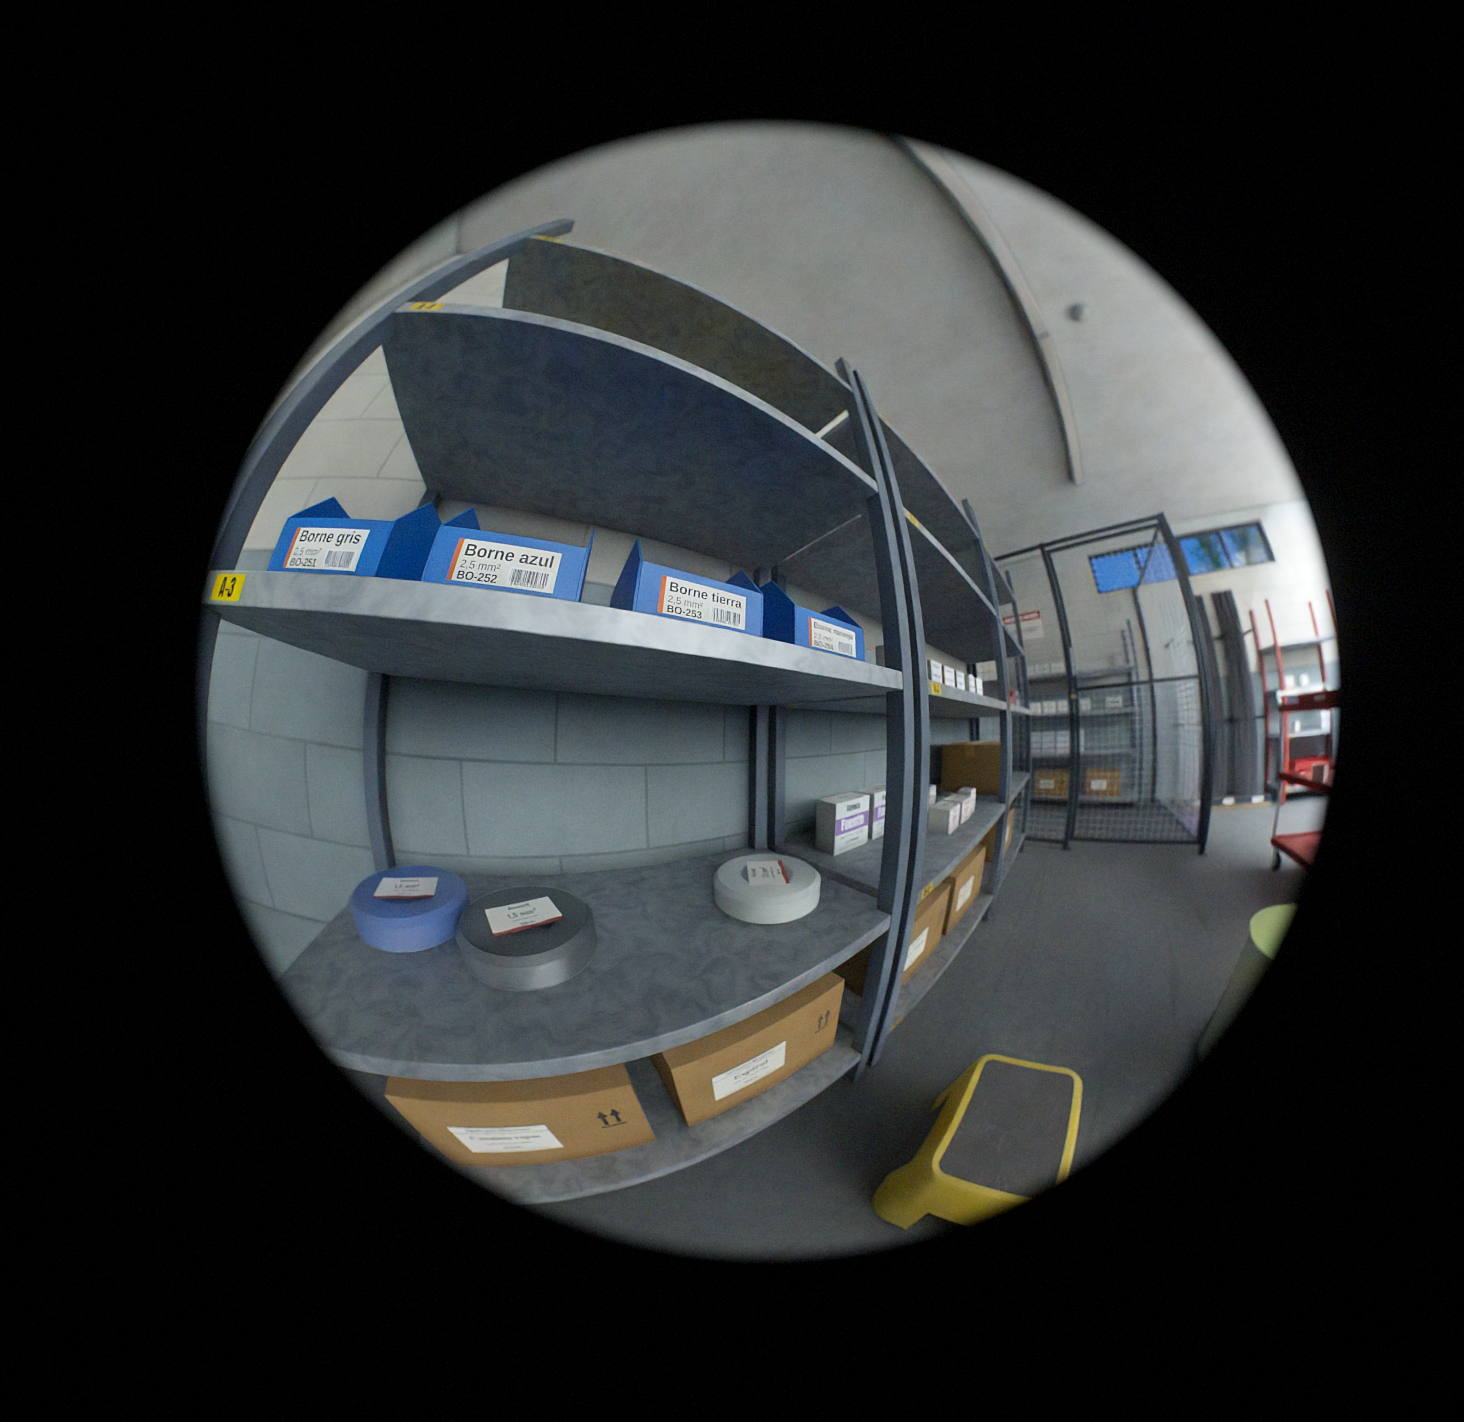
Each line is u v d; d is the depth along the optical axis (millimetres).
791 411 640
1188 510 929
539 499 469
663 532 657
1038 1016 362
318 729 195
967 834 736
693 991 254
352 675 259
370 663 220
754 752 781
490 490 399
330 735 215
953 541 1182
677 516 601
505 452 325
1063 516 1887
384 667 252
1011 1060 202
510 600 168
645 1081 275
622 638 220
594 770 570
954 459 1690
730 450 423
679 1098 204
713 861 660
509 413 255
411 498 316
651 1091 254
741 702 728
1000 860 957
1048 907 846
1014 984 522
